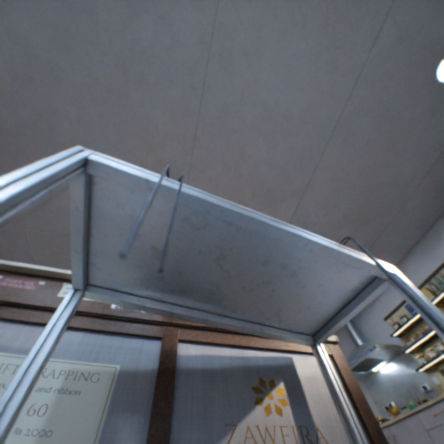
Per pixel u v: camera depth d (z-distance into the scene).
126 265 0.725
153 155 2.016
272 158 2.066
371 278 0.801
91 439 0.650
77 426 0.665
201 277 0.770
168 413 0.740
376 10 1.417
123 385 0.792
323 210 2.425
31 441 0.609
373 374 3.060
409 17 1.434
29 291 0.964
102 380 0.787
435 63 1.603
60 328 0.618
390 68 1.633
